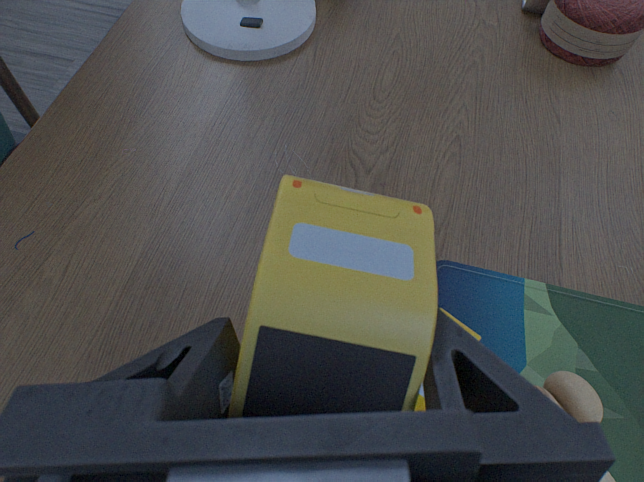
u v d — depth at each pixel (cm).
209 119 49.5
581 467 9.4
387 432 7.5
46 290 38.9
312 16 56.8
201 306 38.6
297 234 11.9
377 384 11.2
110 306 38.4
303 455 7.4
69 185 44.5
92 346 36.6
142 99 50.7
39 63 164.3
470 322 38.6
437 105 51.9
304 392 11.3
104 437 8.0
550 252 42.6
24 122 149.8
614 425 34.8
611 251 42.8
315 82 53.1
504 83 54.1
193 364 10.6
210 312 38.4
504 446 9.6
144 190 44.5
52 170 45.3
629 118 51.9
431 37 58.0
